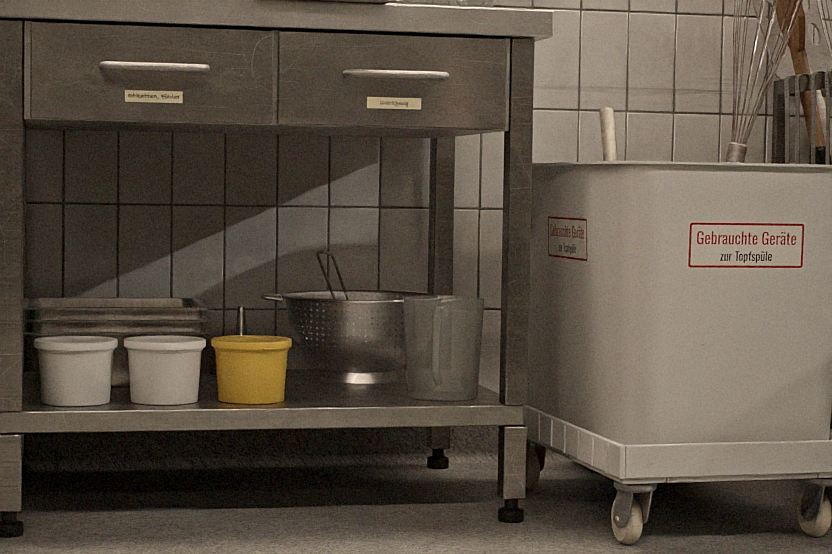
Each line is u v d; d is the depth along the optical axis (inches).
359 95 106.76
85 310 115.23
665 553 102.63
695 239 102.49
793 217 104.02
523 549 103.10
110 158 127.88
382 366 121.56
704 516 114.48
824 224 104.60
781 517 114.57
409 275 133.50
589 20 135.55
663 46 137.05
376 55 106.85
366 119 106.95
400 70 107.24
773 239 103.80
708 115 138.25
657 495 122.04
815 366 105.40
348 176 131.97
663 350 102.69
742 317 103.81
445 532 107.78
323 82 106.21
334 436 132.96
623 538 104.28
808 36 137.40
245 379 108.69
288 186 130.98
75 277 127.82
